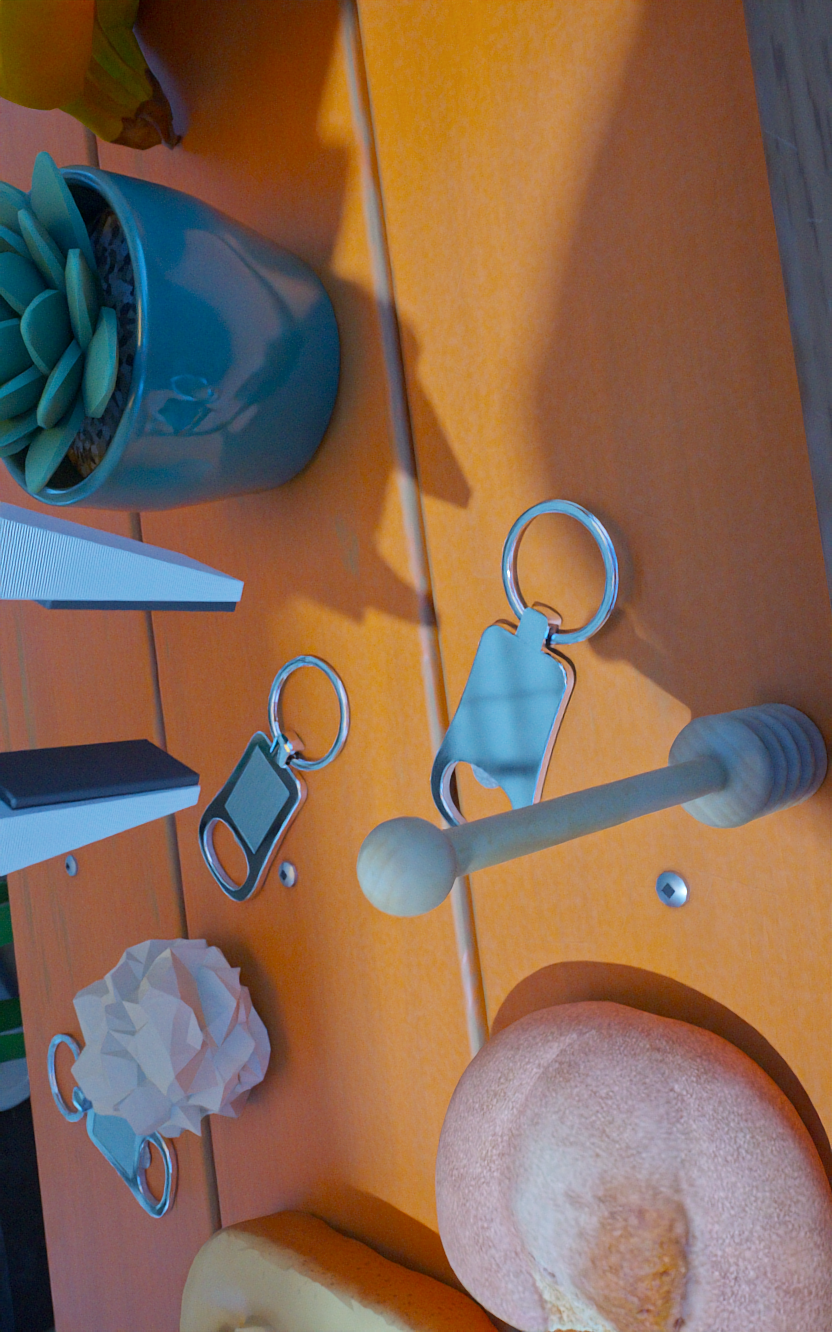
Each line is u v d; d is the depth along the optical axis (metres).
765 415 0.209
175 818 0.359
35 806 0.152
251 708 0.326
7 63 0.270
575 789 0.245
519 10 0.245
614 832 0.238
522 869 0.257
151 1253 0.383
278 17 0.301
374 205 0.282
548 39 0.239
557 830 0.152
